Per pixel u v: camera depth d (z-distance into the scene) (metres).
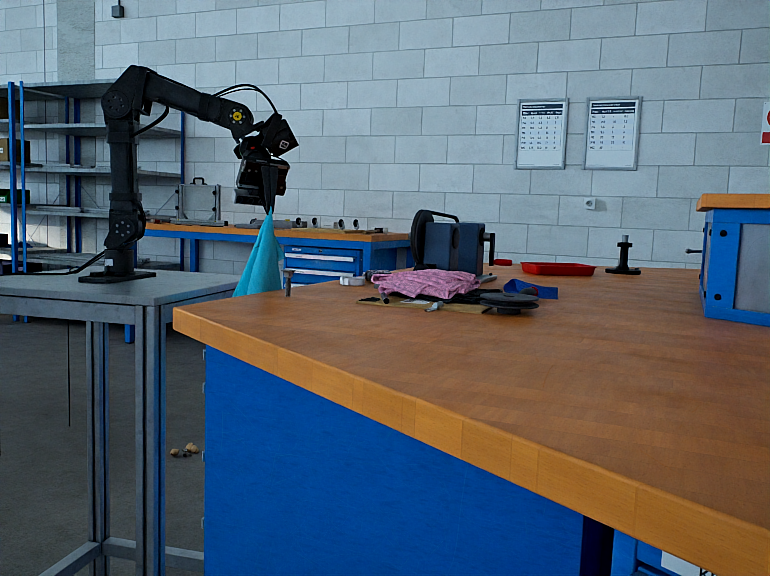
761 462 0.501
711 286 1.253
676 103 4.244
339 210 5.222
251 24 5.389
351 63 5.081
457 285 1.318
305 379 0.803
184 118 5.718
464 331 1.014
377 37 4.983
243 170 1.434
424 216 1.605
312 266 4.500
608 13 4.354
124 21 5.880
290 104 5.312
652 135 4.313
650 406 0.642
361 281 1.574
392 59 4.952
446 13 4.767
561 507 0.955
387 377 0.716
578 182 4.514
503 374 0.749
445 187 4.876
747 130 4.104
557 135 4.536
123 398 3.697
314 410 1.100
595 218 4.490
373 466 1.066
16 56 6.414
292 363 0.826
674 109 4.251
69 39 6.137
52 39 6.220
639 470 0.476
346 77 5.106
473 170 4.785
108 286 1.390
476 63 4.714
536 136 4.591
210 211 5.693
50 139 6.333
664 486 0.449
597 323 1.140
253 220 5.159
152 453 1.282
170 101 1.479
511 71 4.625
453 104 4.802
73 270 1.679
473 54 4.717
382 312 1.174
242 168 1.435
